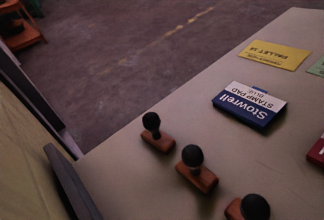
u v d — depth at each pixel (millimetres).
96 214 311
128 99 1944
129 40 2692
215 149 385
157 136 397
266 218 240
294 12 633
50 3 4363
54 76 2464
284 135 377
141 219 331
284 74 476
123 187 372
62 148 741
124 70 2270
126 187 371
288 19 616
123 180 381
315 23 576
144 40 2617
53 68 2592
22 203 203
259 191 324
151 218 329
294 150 356
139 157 406
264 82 471
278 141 372
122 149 426
